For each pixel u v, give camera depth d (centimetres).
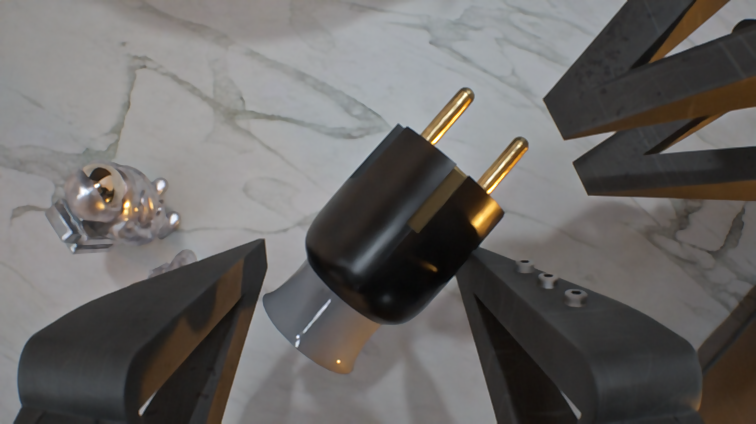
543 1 30.9
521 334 9.9
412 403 29.4
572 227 30.3
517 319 10.1
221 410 11.1
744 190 12.0
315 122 29.8
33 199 28.8
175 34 29.7
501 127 30.4
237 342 12.1
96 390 6.7
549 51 30.7
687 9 8.3
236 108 29.7
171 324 8.4
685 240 30.7
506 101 30.4
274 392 29.1
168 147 29.4
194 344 9.4
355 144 29.9
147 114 29.4
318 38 30.1
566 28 30.9
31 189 28.8
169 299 9.3
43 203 28.8
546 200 30.3
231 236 29.3
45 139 29.0
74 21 29.4
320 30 30.1
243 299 12.6
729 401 25.7
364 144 29.9
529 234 30.2
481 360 12.5
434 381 29.5
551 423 10.4
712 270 30.7
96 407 6.7
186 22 29.7
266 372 29.1
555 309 9.2
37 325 28.5
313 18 30.1
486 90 30.4
